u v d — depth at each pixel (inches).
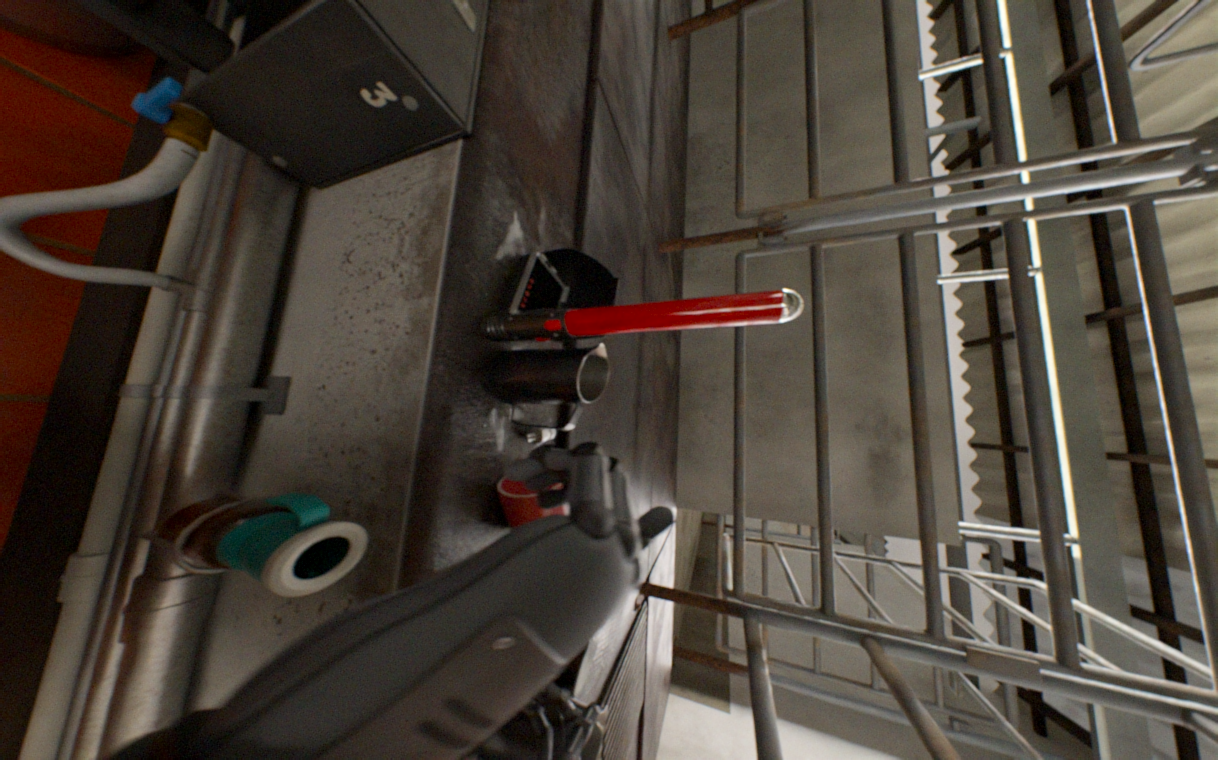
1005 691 52.65
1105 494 48.08
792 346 64.66
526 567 2.90
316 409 14.37
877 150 64.72
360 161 15.04
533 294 15.65
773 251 41.09
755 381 66.10
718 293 71.63
